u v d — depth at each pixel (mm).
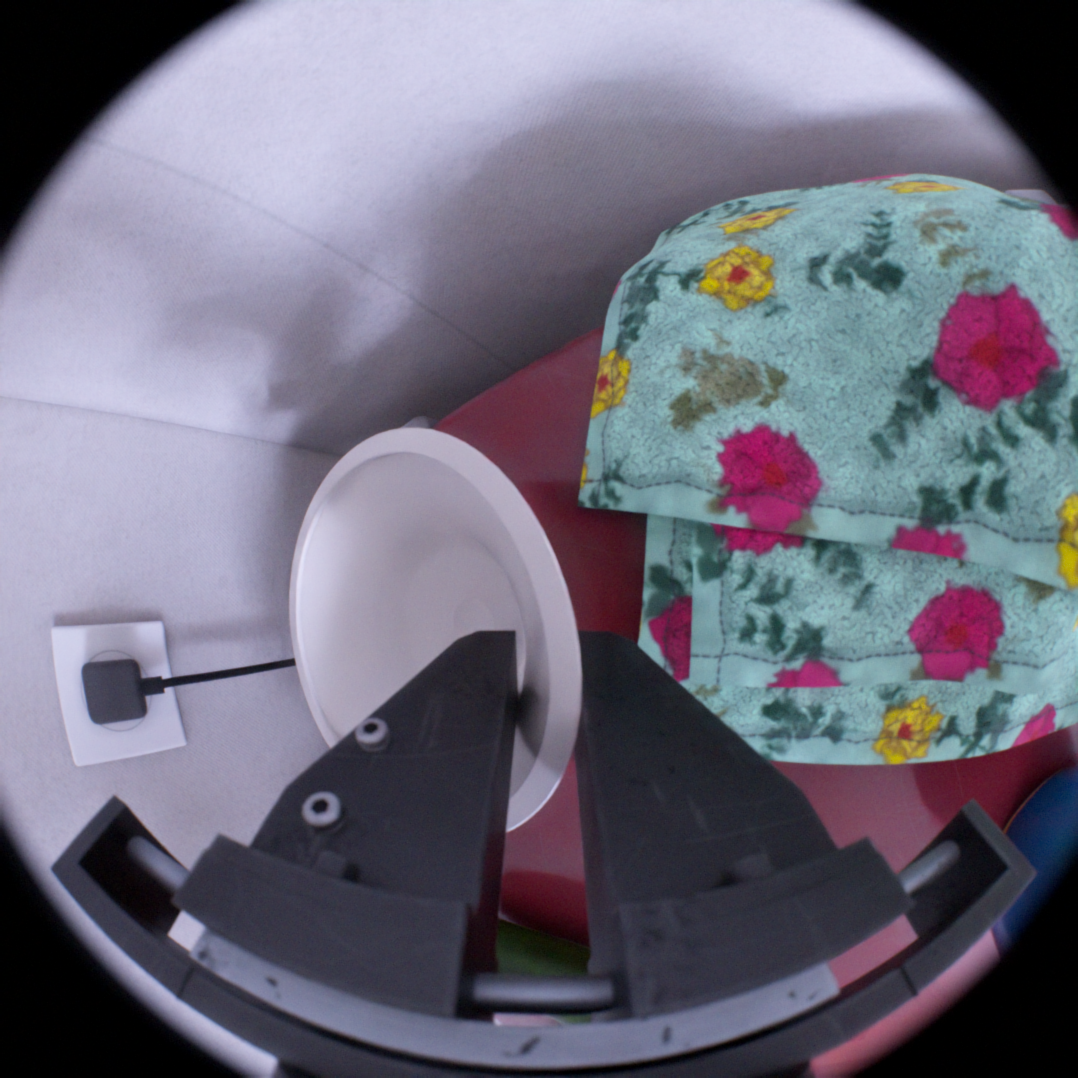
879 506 66
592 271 204
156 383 142
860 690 72
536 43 55
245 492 236
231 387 187
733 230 82
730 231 83
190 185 57
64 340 65
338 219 117
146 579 148
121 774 88
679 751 53
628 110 92
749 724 87
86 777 66
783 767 87
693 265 88
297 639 123
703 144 110
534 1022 122
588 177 132
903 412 58
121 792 83
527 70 68
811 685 77
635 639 113
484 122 91
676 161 123
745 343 82
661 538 102
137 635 129
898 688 67
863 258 52
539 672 82
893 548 67
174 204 60
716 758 51
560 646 71
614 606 117
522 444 136
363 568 132
